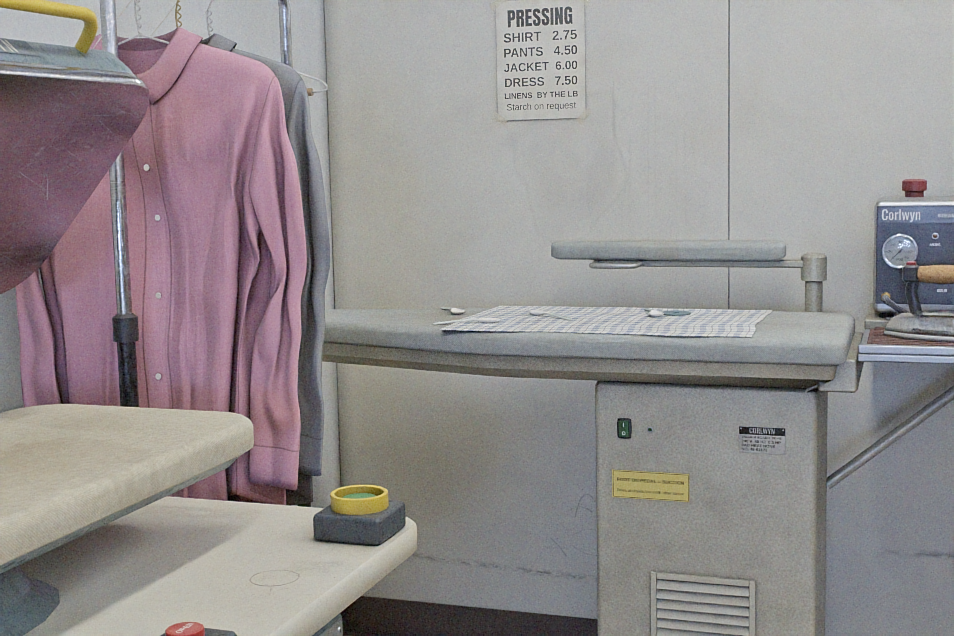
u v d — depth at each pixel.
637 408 2.428
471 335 2.461
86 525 1.254
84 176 1.596
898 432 2.567
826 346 2.238
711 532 2.410
